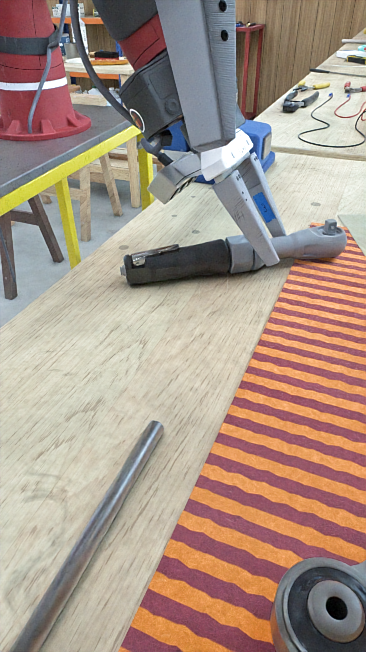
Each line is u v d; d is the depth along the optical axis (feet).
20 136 2.760
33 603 0.749
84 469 0.957
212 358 1.239
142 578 0.779
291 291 1.488
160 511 0.879
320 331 1.316
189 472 0.949
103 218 9.125
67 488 0.921
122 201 9.842
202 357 1.243
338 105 3.838
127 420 1.064
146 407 1.097
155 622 0.717
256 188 1.599
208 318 1.389
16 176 2.253
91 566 0.796
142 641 0.696
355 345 1.263
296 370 1.182
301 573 0.681
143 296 1.492
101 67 8.132
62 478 0.940
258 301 1.461
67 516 0.872
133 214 9.271
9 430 1.044
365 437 1.006
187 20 0.367
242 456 0.969
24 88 2.705
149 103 1.291
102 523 0.824
